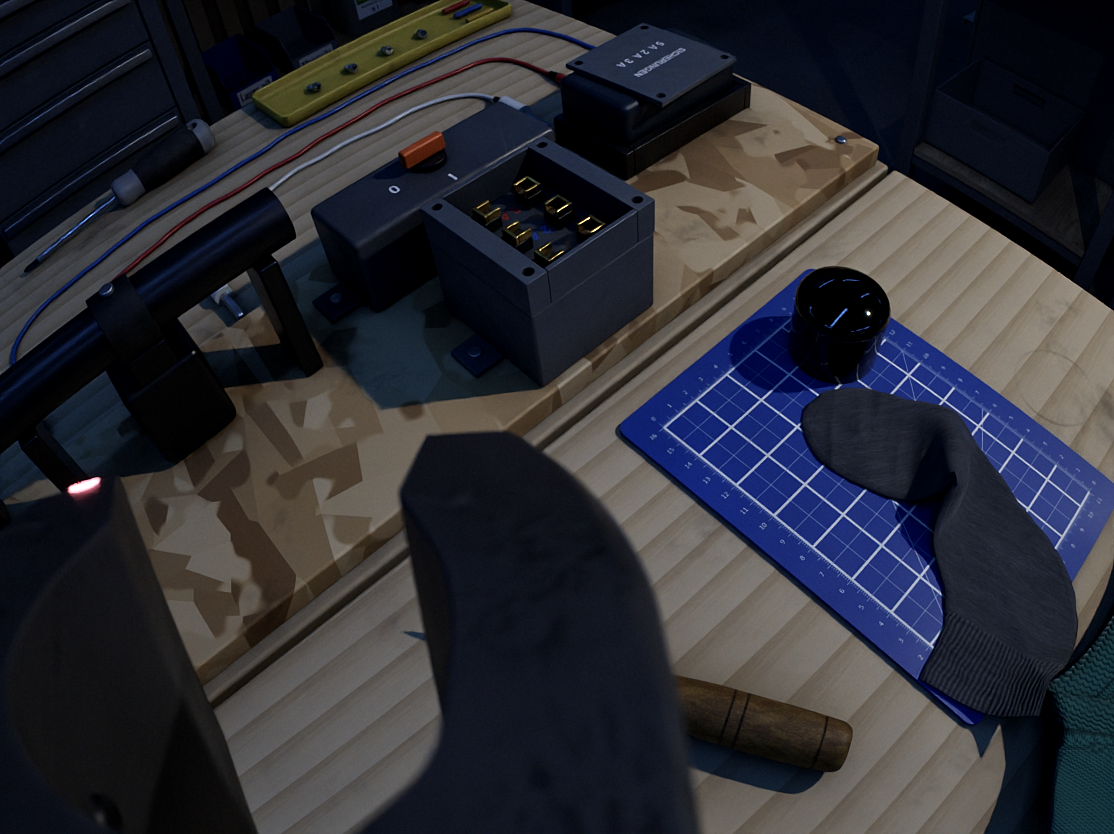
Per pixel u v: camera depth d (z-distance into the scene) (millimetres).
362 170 599
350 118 647
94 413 482
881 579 370
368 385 448
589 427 440
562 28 709
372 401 441
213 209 594
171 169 619
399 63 683
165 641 106
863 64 2188
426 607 93
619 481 419
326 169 605
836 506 395
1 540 89
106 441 443
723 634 366
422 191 456
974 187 1587
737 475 411
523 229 428
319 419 437
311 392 449
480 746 53
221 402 422
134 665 91
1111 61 1374
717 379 448
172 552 395
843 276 419
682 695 327
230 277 376
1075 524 372
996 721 323
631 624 64
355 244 435
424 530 82
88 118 1465
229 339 481
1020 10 1475
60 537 87
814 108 2047
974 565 365
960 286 479
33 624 68
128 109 1525
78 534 87
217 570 387
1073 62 1450
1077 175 1588
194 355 391
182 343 393
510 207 440
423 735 350
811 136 551
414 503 89
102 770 76
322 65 704
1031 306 465
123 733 84
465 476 97
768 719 316
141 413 385
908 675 343
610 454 429
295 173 607
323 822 328
